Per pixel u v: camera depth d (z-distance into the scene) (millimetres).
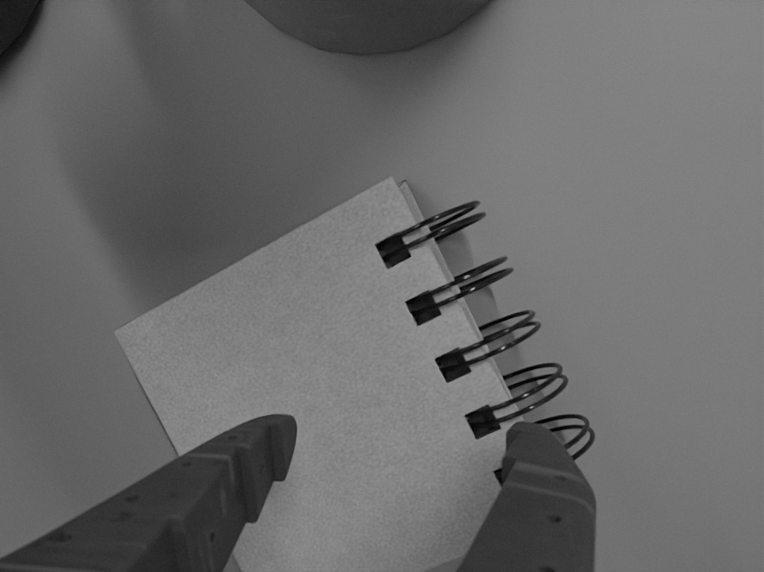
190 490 84
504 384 141
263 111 148
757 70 131
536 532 73
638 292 140
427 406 125
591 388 143
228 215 152
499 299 144
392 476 128
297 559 134
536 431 100
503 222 142
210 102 149
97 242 157
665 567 145
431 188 144
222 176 151
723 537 143
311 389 129
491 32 138
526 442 95
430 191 144
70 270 159
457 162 142
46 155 157
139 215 155
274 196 150
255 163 149
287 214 150
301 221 149
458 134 142
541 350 144
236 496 95
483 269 120
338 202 147
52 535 74
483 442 124
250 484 98
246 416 132
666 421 142
